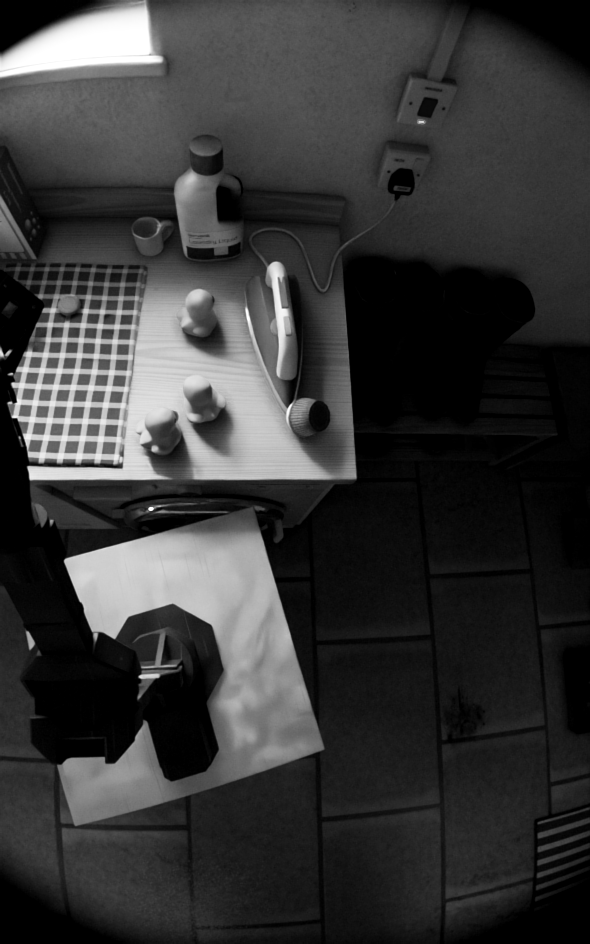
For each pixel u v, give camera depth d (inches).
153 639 28.92
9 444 9.43
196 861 54.03
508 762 61.62
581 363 59.60
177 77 26.05
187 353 34.14
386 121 29.77
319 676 62.23
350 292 44.86
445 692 63.47
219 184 30.25
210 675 31.35
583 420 57.19
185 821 55.31
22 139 29.02
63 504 42.75
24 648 58.69
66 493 41.75
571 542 70.47
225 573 33.64
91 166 32.26
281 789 57.77
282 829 56.36
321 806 57.78
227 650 32.25
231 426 33.01
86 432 31.58
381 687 62.72
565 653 66.35
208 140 27.55
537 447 63.90
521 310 47.28
